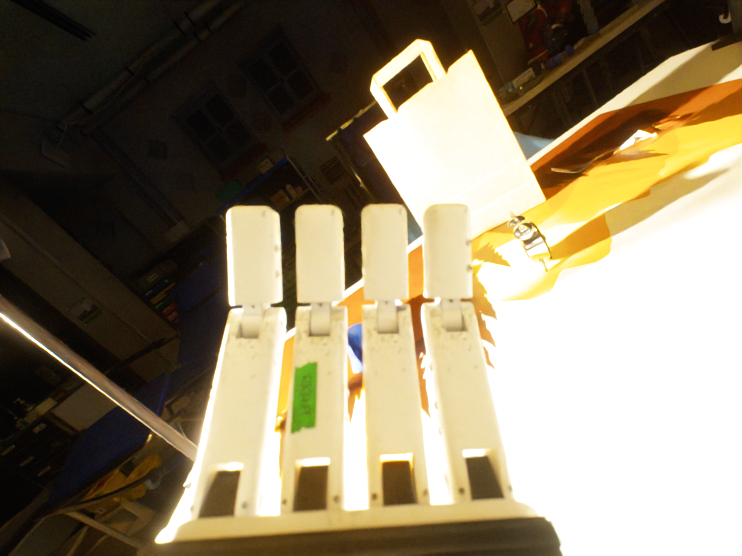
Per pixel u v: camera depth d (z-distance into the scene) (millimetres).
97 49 4079
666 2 1812
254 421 76
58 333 6103
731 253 264
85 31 3651
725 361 206
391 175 596
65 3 3337
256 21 5277
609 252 354
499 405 282
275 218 93
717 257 269
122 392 466
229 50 5350
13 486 6735
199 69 5378
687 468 177
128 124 5487
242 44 5348
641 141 514
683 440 187
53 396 2294
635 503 178
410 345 87
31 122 4227
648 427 203
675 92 594
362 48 5585
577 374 261
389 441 74
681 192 361
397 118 549
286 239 4591
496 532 54
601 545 173
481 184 567
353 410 406
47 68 3851
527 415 258
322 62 5572
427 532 54
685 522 161
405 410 78
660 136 489
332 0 5321
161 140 5622
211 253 5181
